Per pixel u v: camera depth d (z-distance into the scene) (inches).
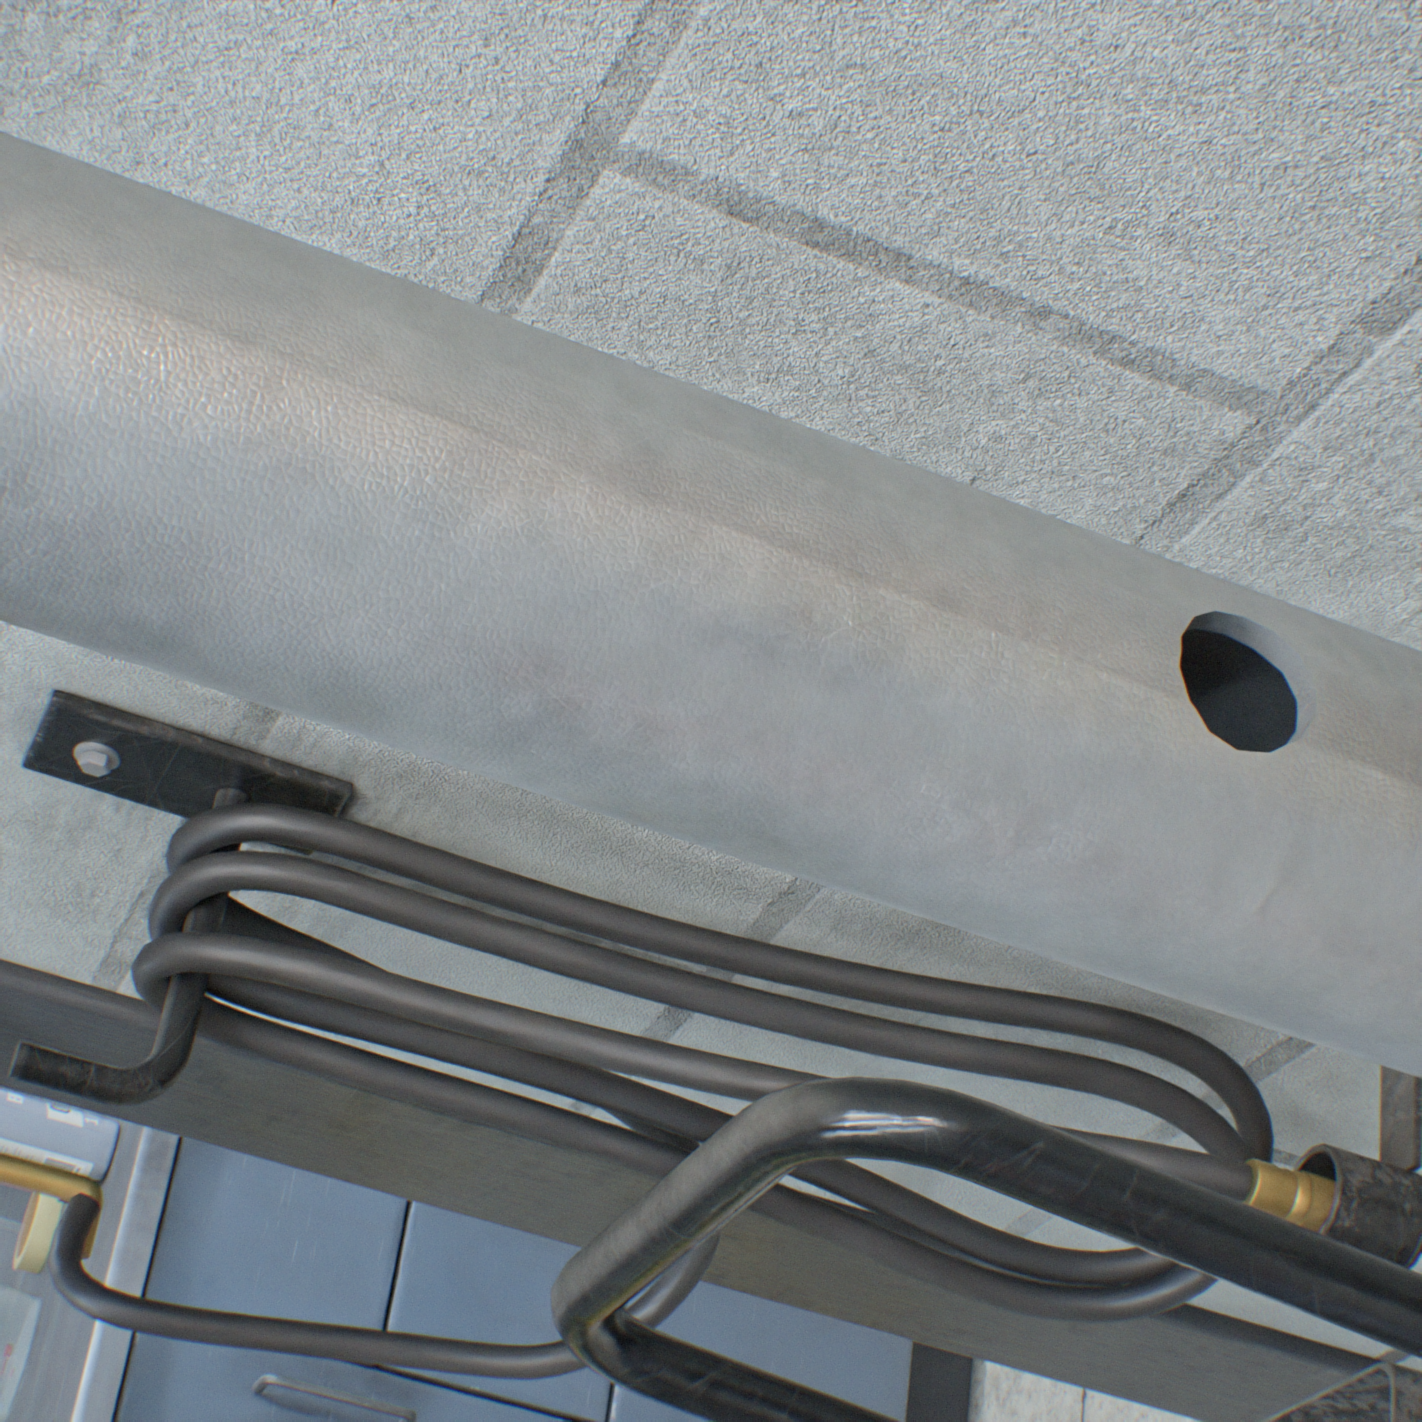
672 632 12.39
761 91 31.88
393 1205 112.36
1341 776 13.24
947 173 32.58
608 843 46.20
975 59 31.07
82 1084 42.79
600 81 32.06
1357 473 36.08
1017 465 36.81
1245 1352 59.64
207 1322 52.04
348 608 12.14
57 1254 52.52
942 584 12.78
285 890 44.21
